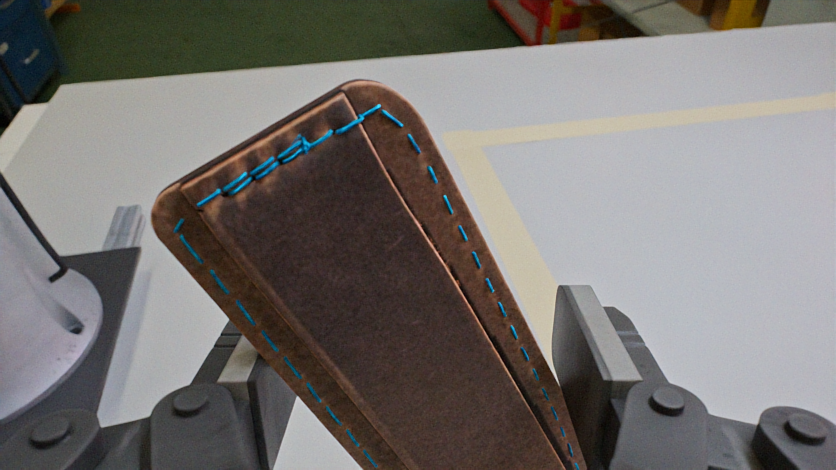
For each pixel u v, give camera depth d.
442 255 0.104
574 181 0.592
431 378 0.110
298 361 0.104
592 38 2.435
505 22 3.366
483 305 0.111
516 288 0.469
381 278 0.098
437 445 0.117
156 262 0.494
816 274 0.483
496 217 0.544
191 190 0.084
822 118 0.701
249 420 0.098
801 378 0.401
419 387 0.110
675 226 0.534
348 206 0.091
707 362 0.411
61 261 0.364
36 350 0.354
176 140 0.656
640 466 0.078
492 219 0.542
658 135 0.667
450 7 3.577
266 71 0.807
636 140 0.658
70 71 2.791
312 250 0.092
